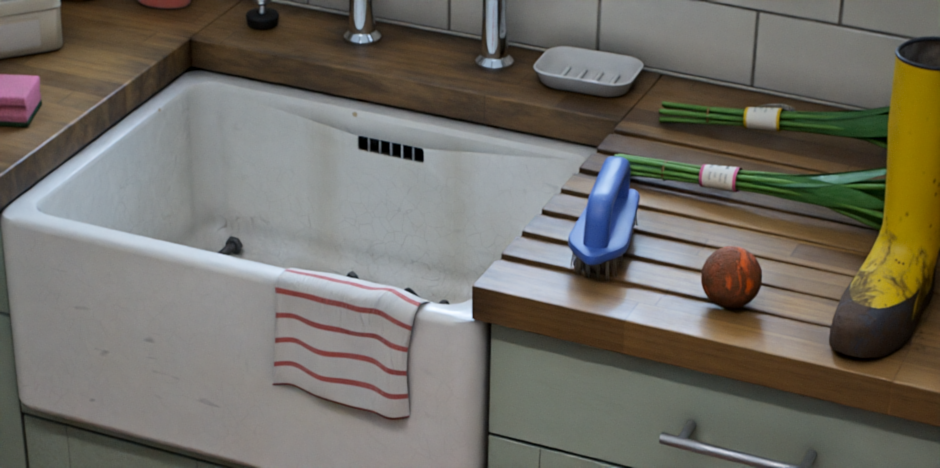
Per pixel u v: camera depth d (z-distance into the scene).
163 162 2.847
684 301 2.332
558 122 2.725
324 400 2.504
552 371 2.391
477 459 2.478
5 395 2.735
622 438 2.398
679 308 2.319
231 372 2.538
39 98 2.695
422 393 2.444
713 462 2.366
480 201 2.802
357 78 2.809
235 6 2.968
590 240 2.347
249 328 2.496
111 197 2.748
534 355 2.390
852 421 2.273
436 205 2.831
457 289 2.872
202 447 2.612
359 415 2.494
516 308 2.345
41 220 2.553
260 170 2.914
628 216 2.408
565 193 2.543
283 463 2.574
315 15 2.945
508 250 2.418
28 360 2.656
